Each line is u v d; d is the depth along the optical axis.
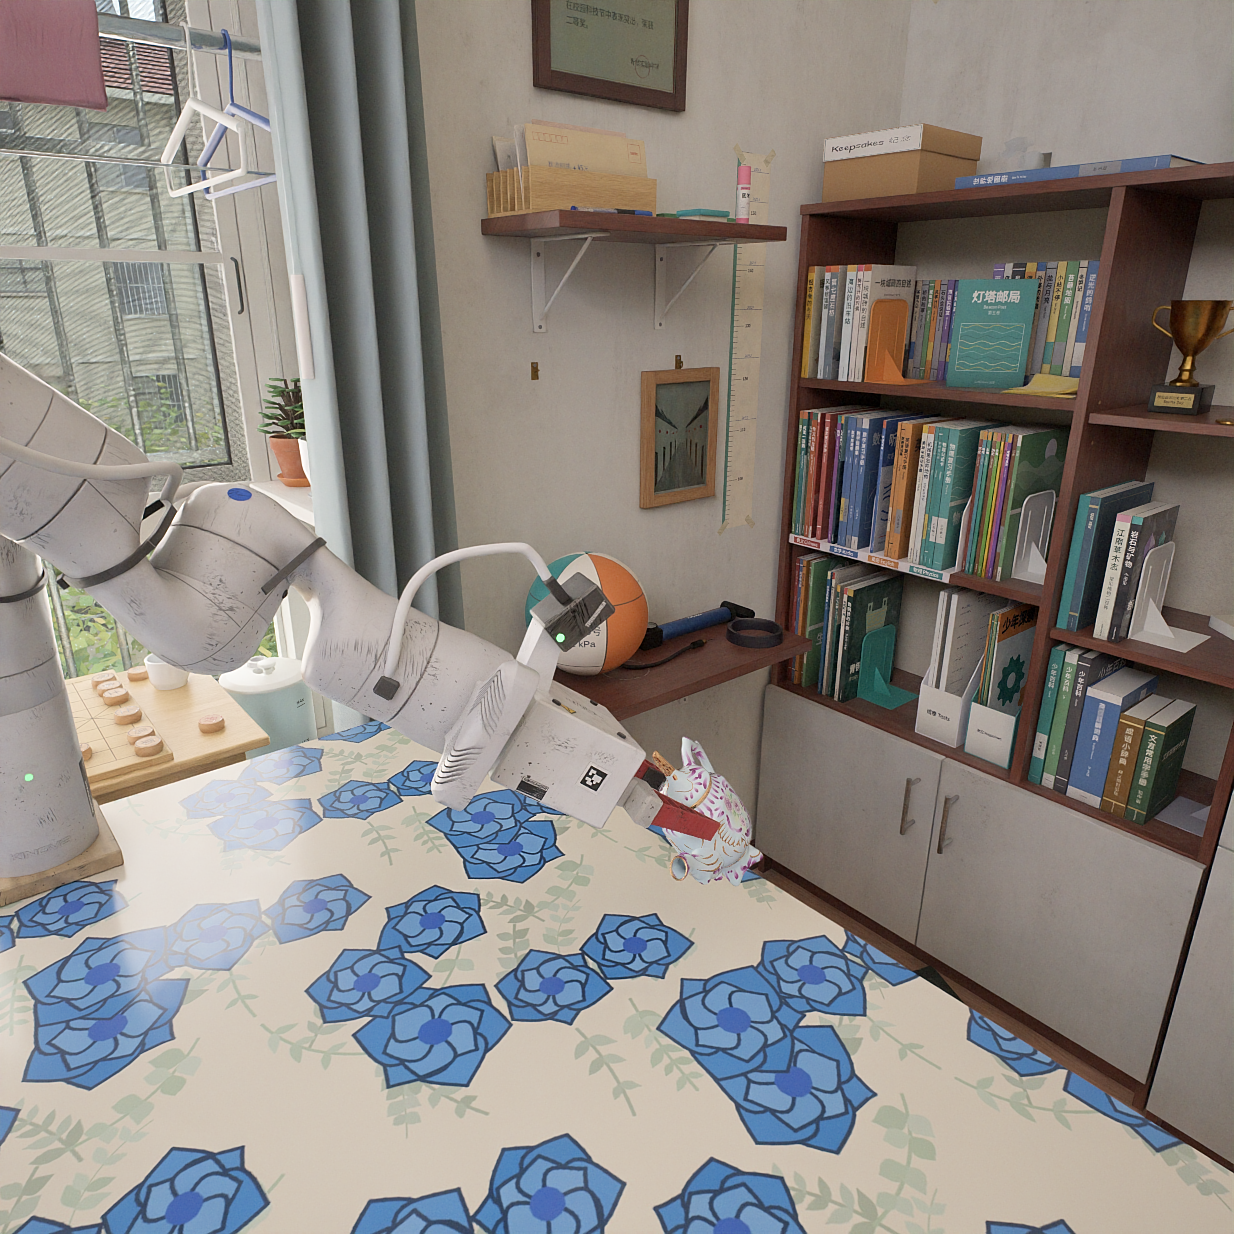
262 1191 0.478
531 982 0.625
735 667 1.567
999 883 1.650
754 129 1.592
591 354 1.494
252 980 0.626
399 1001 0.608
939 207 1.557
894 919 1.867
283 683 1.587
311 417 1.122
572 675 1.532
